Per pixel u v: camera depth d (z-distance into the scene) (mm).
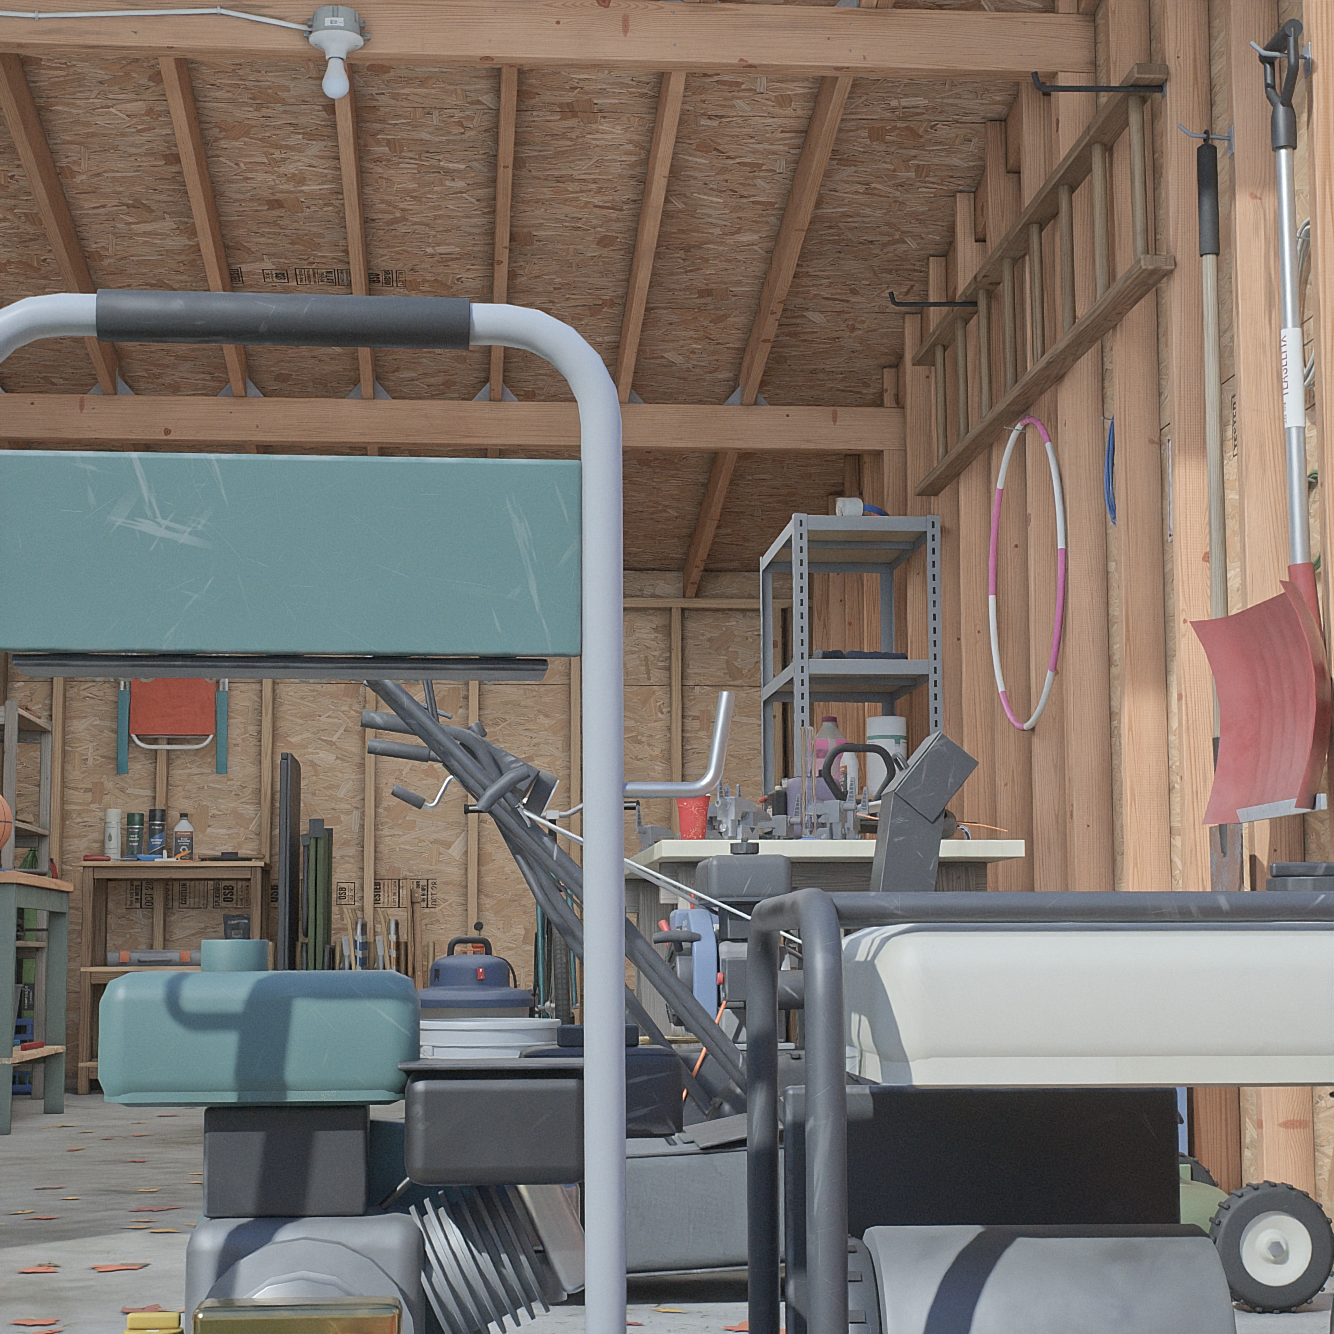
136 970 9295
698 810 5397
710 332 7858
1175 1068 1578
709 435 8056
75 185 6825
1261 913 1595
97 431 7884
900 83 6364
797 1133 1909
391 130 6556
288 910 9169
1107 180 5664
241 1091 1669
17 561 1479
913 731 7580
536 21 5667
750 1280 1919
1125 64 5304
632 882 6567
